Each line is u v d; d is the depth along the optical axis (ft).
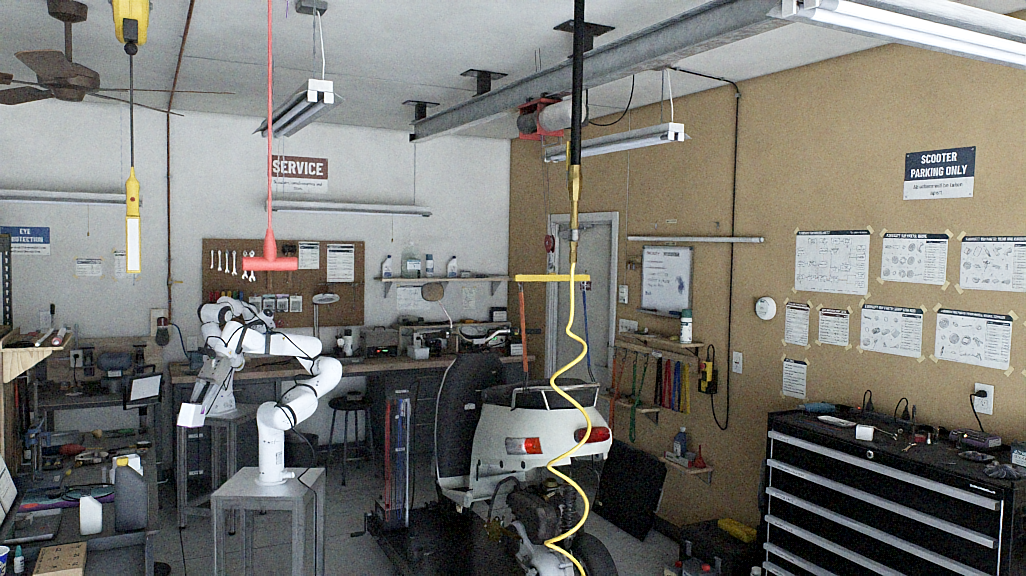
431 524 14.081
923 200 10.202
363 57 12.116
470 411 13.418
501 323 21.054
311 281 19.167
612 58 9.542
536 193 20.201
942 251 9.962
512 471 12.971
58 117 16.497
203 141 17.867
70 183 16.680
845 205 11.333
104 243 17.059
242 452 16.951
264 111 17.594
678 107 14.832
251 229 18.493
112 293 17.198
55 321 16.720
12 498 7.022
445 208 20.795
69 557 7.155
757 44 10.845
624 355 16.577
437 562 12.424
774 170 12.598
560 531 10.873
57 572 6.864
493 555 12.743
